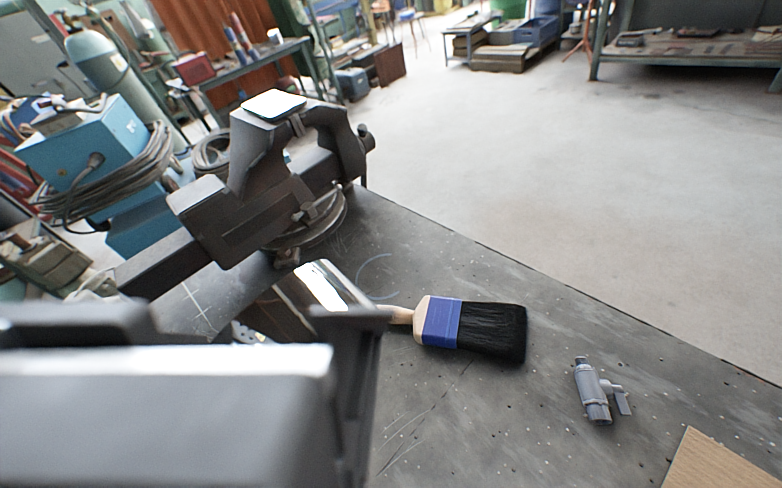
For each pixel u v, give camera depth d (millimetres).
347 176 691
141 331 66
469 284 479
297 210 624
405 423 363
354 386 93
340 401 80
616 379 344
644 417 315
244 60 2911
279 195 594
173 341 142
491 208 1985
